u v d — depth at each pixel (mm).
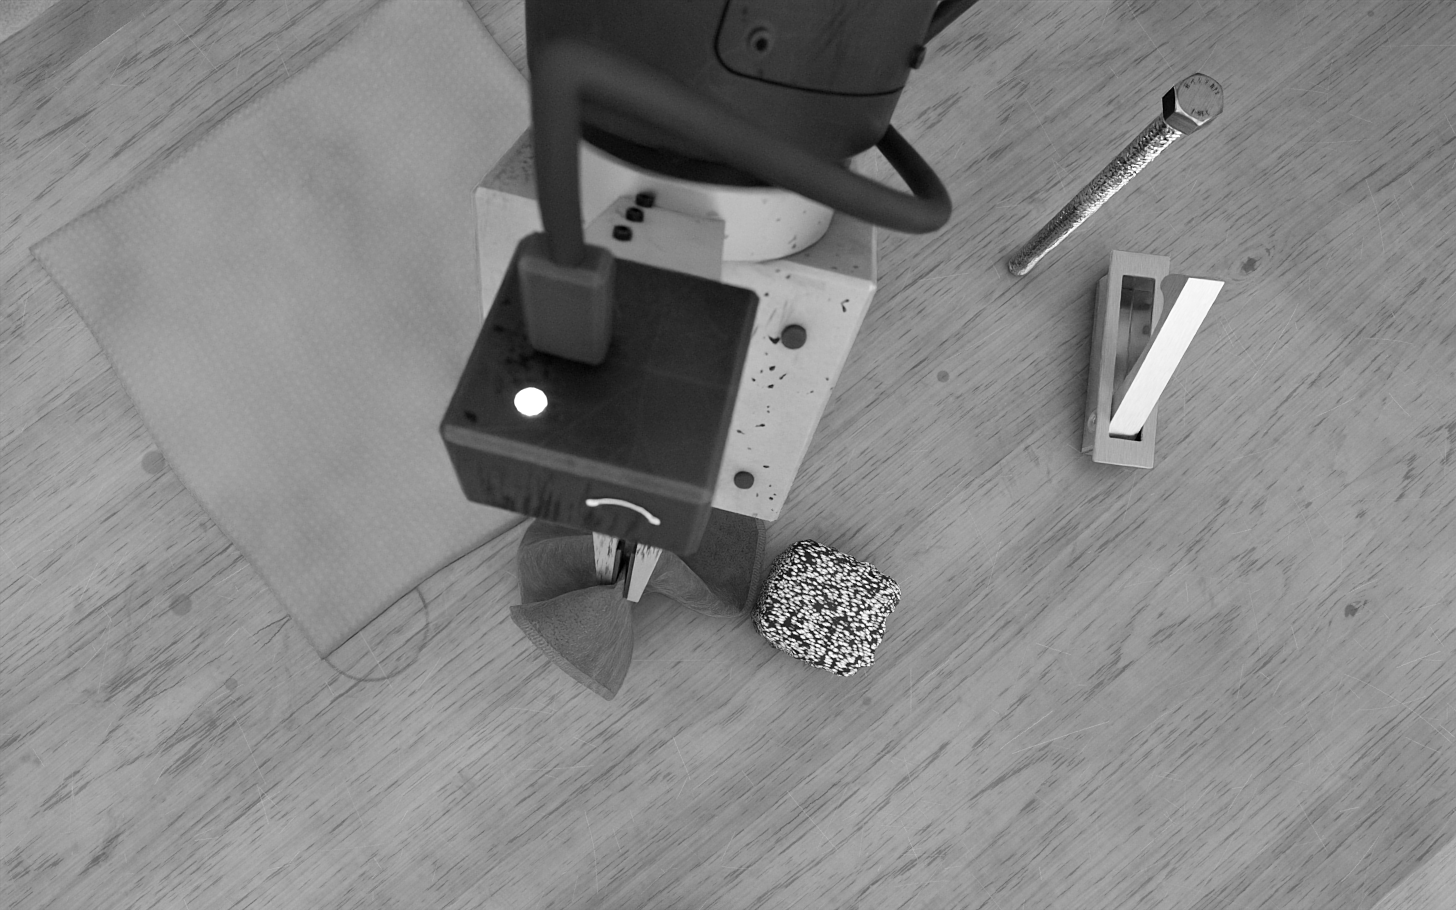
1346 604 385
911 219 103
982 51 410
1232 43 409
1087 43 410
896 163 153
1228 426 393
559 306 94
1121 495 391
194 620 389
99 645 388
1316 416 393
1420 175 402
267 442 395
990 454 393
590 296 91
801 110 121
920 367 396
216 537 392
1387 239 400
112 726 385
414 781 382
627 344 107
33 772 384
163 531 393
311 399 397
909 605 387
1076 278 400
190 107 410
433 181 405
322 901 378
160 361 398
